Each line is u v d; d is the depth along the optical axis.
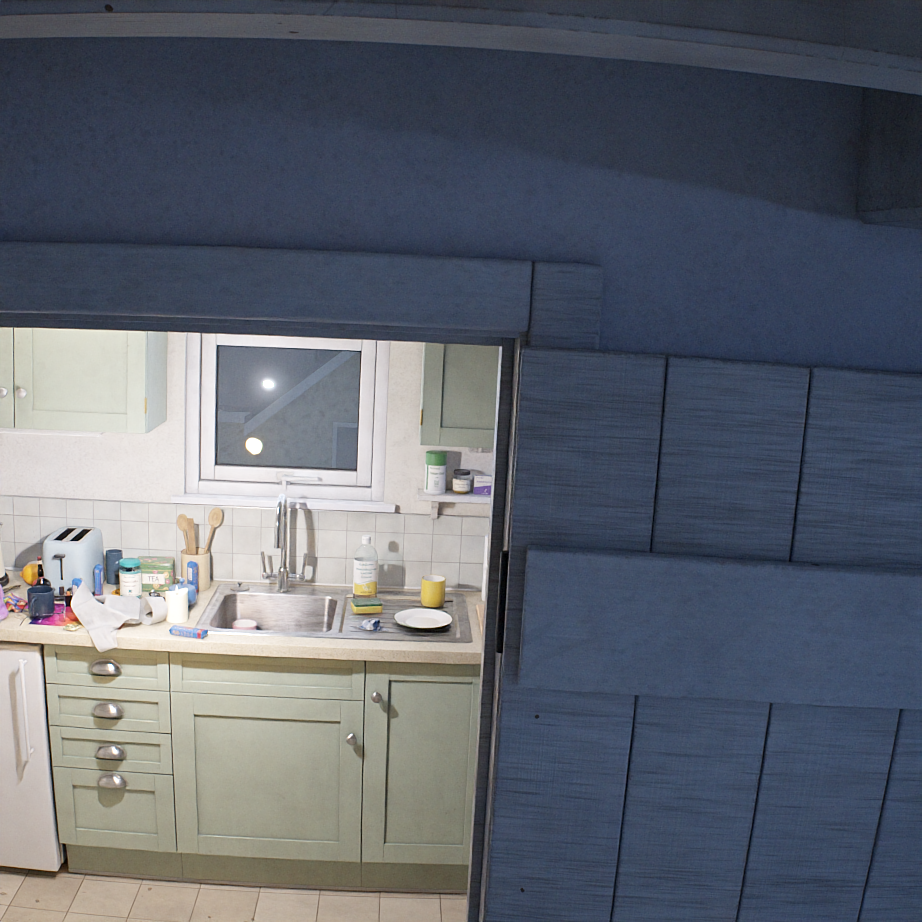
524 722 0.896
